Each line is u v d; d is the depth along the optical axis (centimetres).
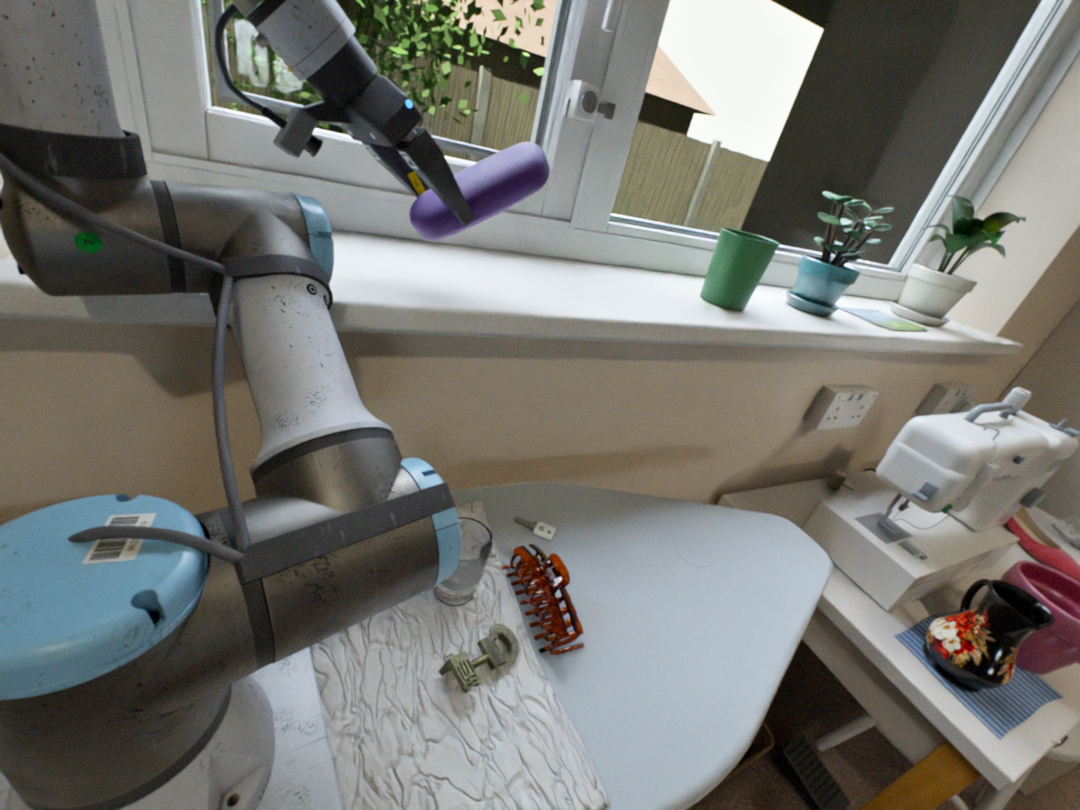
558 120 68.6
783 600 56.5
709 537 63.4
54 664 16.9
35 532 20.3
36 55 23.8
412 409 57.8
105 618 18.0
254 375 30.3
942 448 69.8
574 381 66.1
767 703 44.9
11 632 16.9
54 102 24.9
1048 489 127.2
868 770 129.3
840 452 112.8
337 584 24.9
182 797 24.4
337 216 62.9
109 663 18.2
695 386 77.5
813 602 57.5
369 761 33.8
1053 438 79.0
